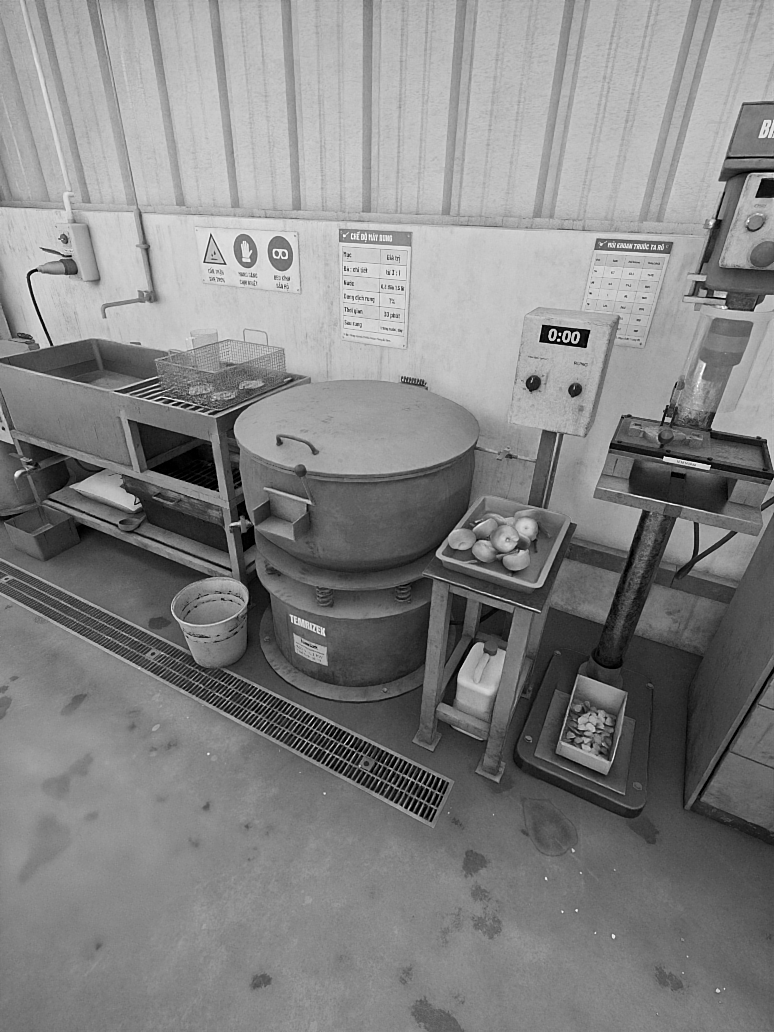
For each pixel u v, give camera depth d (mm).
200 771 1600
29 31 2180
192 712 1782
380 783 1588
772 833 1424
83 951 1216
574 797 1550
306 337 2238
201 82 2122
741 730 1286
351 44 1804
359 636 1739
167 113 2273
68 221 2514
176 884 1338
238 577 2127
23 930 1249
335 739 1806
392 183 1946
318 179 2070
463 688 1626
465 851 1417
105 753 1646
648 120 1530
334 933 1254
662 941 1252
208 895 1318
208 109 2156
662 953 1232
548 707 1758
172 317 2553
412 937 1250
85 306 2818
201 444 2594
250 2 1896
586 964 1211
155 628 2123
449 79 1715
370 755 1746
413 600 1725
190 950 1221
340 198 2064
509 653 1342
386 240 1883
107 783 1563
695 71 1458
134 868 1368
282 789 1556
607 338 1291
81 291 2779
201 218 2218
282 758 1642
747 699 1260
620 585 1639
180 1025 1111
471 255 1774
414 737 1705
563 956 1224
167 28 2084
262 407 1661
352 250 1961
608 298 1636
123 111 2350
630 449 1169
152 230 2370
